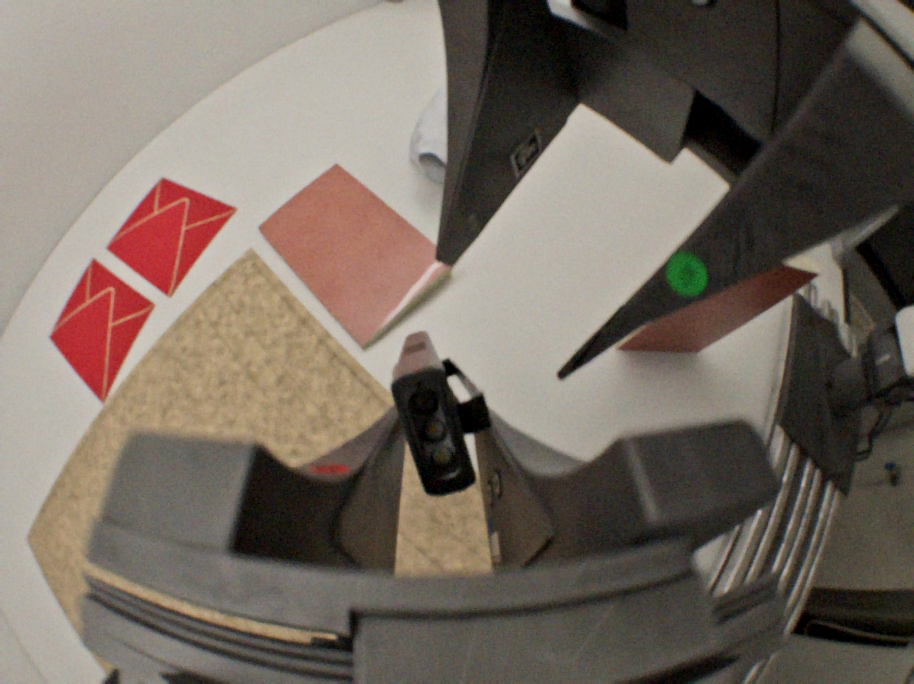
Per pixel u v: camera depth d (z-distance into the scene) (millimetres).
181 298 327
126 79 292
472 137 89
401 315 336
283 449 288
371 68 476
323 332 325
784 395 304
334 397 307
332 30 528
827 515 268
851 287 577
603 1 60
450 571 268
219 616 229
